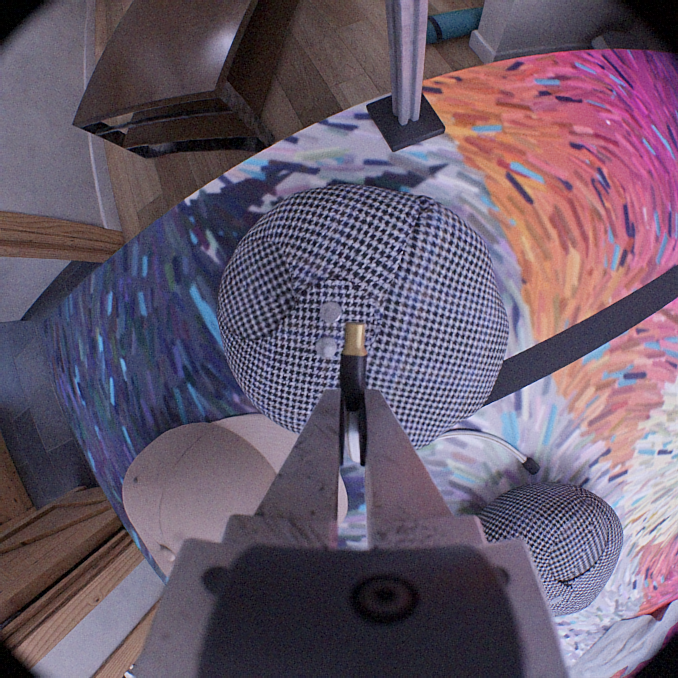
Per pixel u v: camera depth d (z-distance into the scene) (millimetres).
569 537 223
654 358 272
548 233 284
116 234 1172
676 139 221
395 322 238
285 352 233
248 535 71
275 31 851
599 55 227
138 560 714
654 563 287
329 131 309
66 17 852
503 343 284
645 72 210
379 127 291
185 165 1133
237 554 55
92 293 384
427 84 283
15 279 1008
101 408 404
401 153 300
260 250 238
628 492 292
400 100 240
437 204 230
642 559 292
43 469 1553
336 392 151
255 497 308
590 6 456
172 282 358
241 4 592
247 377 253
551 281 290
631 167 249
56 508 1188
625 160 250
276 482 95
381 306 229
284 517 82
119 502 424
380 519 82
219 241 343
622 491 294
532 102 264
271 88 1040
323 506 87
